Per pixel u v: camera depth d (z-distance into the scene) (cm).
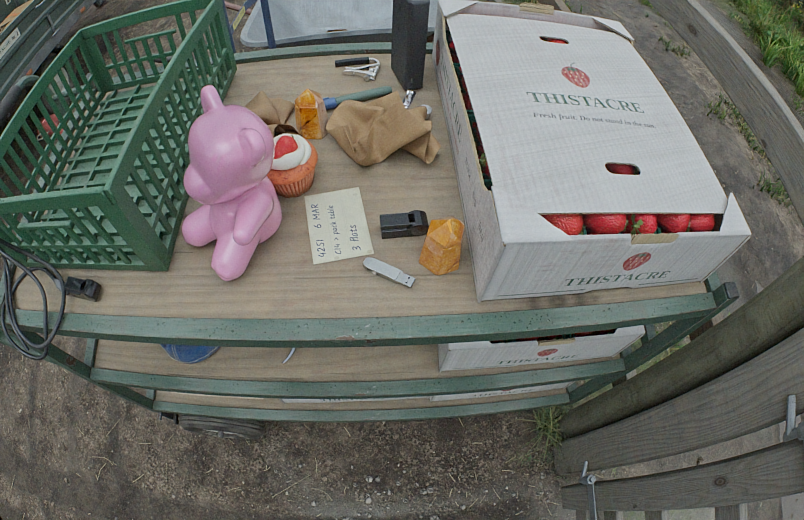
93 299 43.9
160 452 113.3
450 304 47.4
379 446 121.1
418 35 56.0
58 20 161.0
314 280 48.2
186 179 38.7
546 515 109.7
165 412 99.4
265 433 120.8
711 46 57.0
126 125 60.9
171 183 47.2
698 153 46.7
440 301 47.5
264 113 56.0
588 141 45.4
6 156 181.5
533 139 44.9
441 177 56.5
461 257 50.4
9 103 51.8
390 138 53.8
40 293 44.6
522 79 50.8
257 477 113.3
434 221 45.8
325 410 94.4
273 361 71.4
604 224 41.9
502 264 40.3
